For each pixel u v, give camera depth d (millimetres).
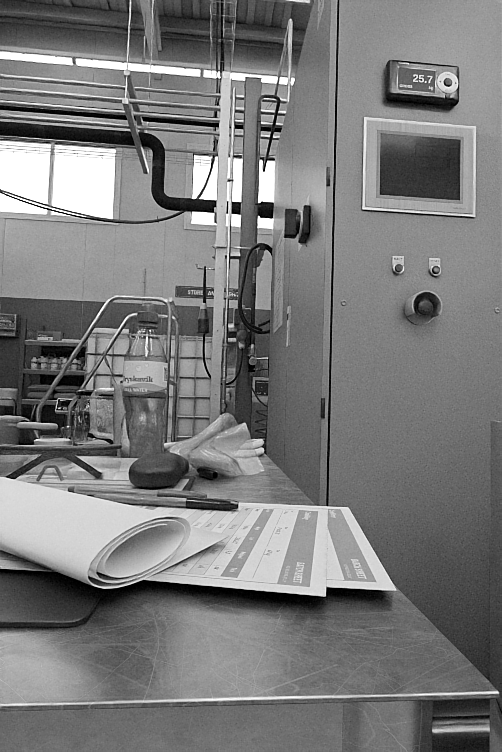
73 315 6636
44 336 6123
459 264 1257
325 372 1212
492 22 1300
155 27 6350
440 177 1256
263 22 6720
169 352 2479
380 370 1224
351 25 1263
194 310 6791
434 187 1251
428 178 1253
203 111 6945
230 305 6841
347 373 1216
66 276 6653
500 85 1293
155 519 278
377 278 1235
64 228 6683
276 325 2153
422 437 1225
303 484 1403
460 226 1263
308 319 1415
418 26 1280
